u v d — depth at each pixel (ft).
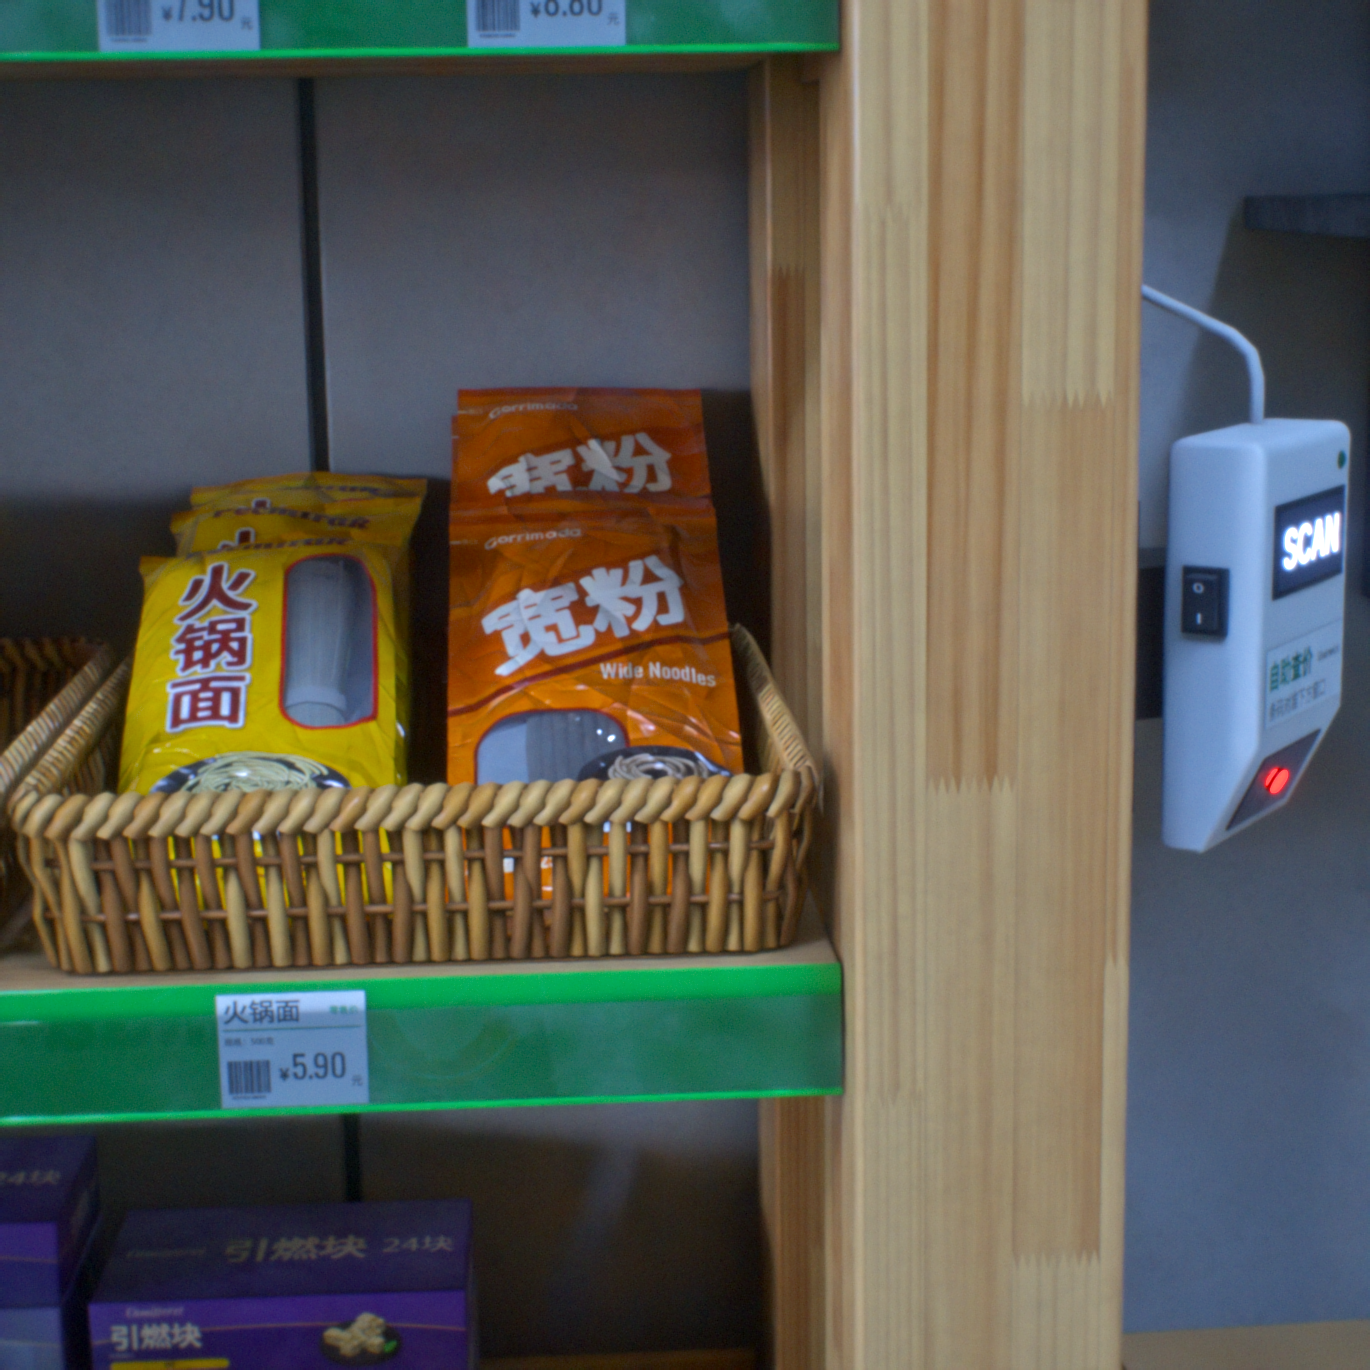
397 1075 3.191
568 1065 3.203
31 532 4.527
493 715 3.692
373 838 3.169
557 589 3.870
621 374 4.539
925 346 2.953
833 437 3.166
